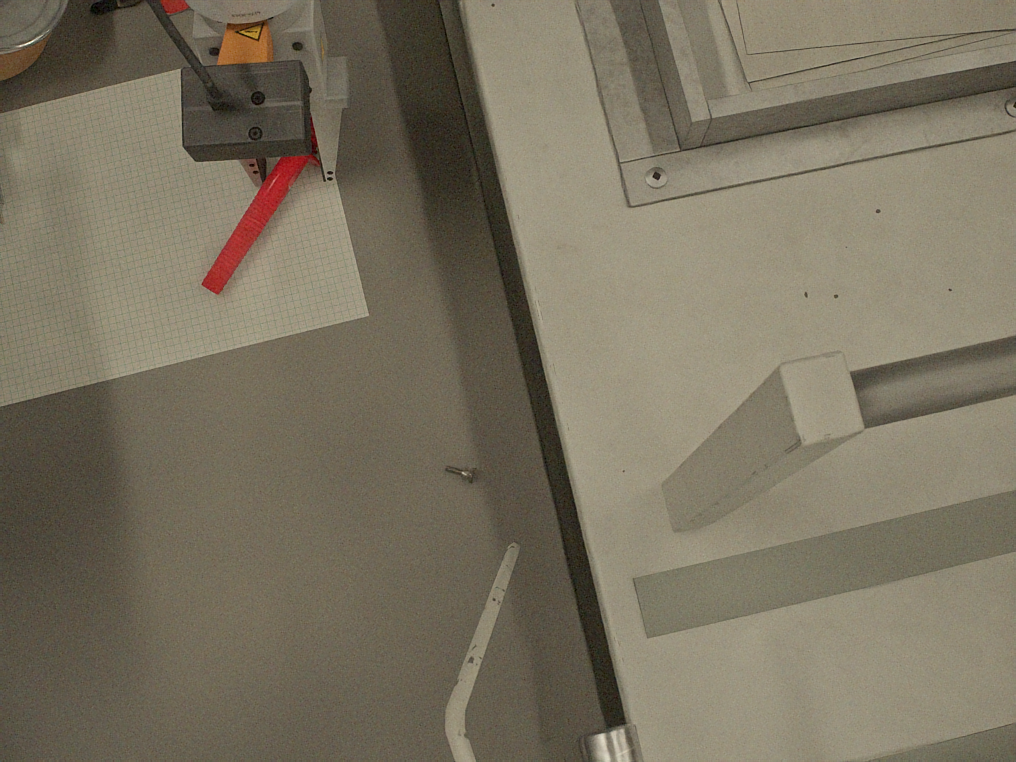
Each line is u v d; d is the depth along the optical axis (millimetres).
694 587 787
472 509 917
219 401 928
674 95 819
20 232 949
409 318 941
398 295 944
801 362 478
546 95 846
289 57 810
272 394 930
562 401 809
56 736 885
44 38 920
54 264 945
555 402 813
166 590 904
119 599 902
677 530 784
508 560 796
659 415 809
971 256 830
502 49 851
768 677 781
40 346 933
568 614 905
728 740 774
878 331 820
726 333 819
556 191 834
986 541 794
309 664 896
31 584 903
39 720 886
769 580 788
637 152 834
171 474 918
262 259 947
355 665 896
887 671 782
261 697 892
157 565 907
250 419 926
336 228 952
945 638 786
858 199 836
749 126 818
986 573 794
